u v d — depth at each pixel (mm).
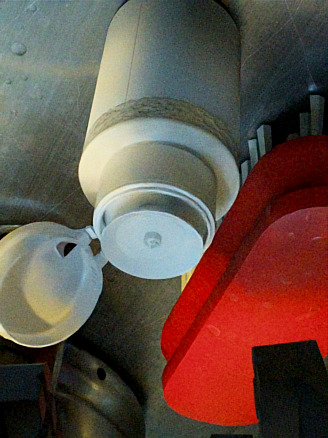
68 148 425
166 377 445
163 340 466
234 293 382
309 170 358
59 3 363
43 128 417
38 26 372
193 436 630
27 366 189
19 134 421
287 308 381
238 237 392
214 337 405
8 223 470
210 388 435
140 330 535
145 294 507
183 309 442
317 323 388
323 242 347
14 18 370
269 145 396
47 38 377
